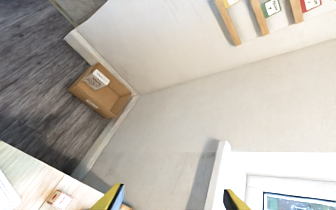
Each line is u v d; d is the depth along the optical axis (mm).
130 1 898
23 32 1076
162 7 867
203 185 596
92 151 1198
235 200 94
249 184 681
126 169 887
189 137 796
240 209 86
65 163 1124
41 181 414
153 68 1197
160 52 1077
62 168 1107
